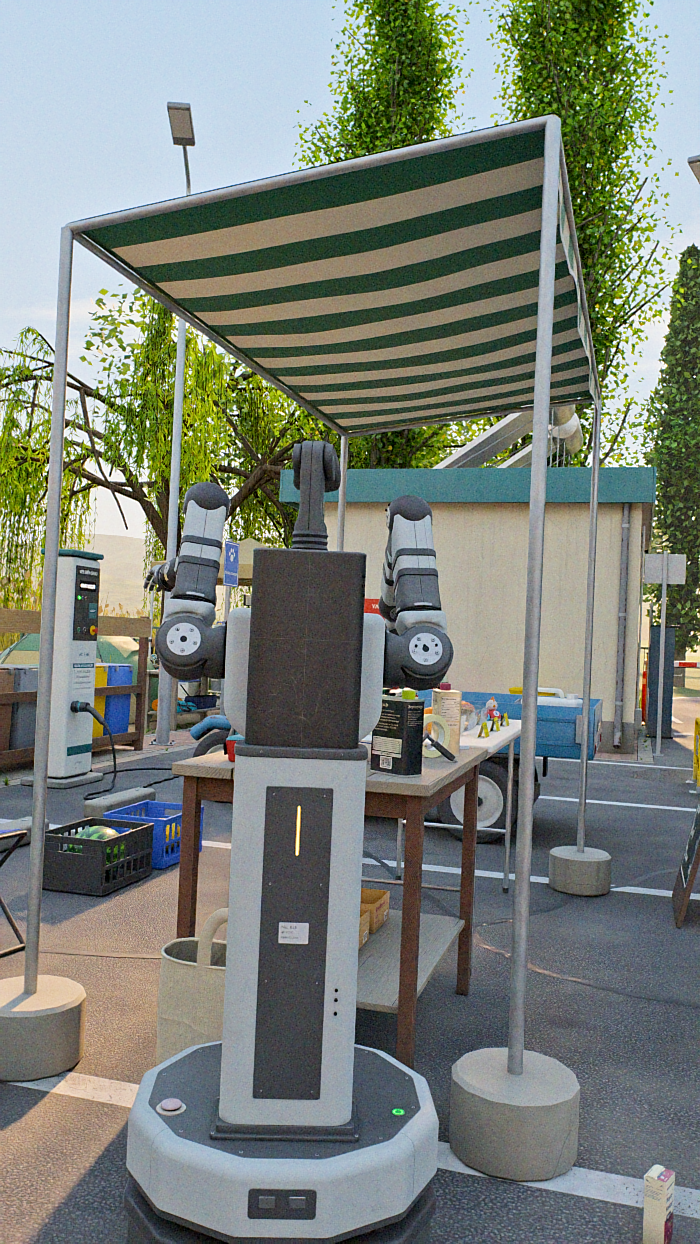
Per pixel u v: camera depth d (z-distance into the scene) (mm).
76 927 3394
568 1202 1834
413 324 3121
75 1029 2297
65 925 3411
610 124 15751
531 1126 1890
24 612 6812
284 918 1542
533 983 3027
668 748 10832
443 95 17358
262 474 18291
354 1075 1769
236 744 1566
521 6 16184
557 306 3137
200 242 2506
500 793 5096
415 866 2166
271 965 1540
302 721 1565
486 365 3598
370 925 2722
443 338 3263
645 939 3546
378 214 2402
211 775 2285
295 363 3488
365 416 4311
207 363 13582
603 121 15696
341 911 1549
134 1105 1633
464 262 2710
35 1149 1937
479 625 10526
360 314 3006
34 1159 1901
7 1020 2210
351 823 1554
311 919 1544
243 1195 1443
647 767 8929
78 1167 1879
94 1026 2553
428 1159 1609
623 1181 1913
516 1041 2003
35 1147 1945
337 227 2455
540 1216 1785
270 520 21267
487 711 3929
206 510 1852
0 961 3017
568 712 4995
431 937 2713
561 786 7437
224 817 5569
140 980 2905
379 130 17605
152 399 14458
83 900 3736
